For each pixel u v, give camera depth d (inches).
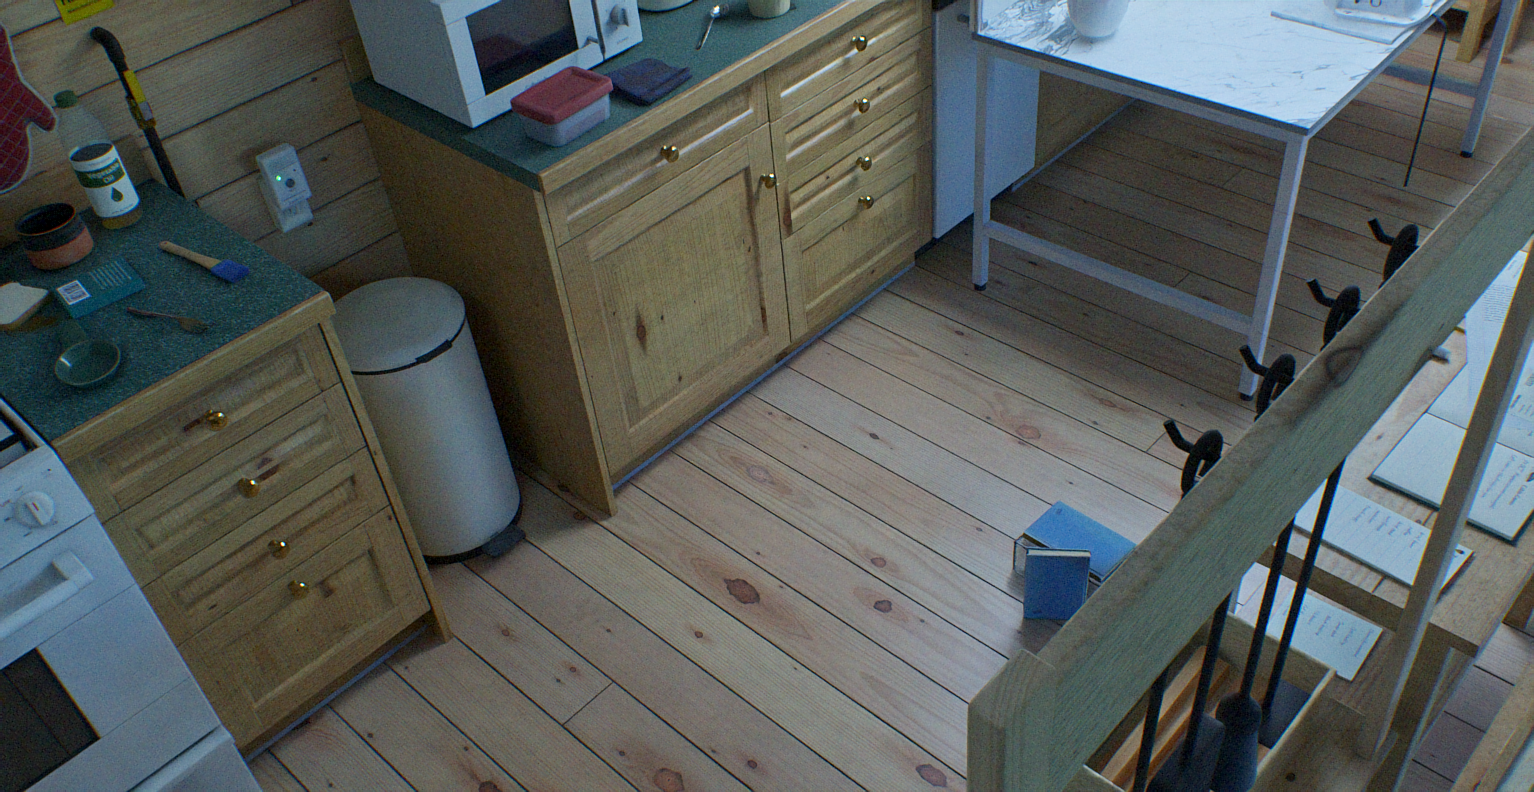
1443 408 75.92
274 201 103.58
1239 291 134.72
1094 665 26.43
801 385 129.10
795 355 132.73
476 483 110.87
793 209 119.26
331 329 87.14
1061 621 104.62
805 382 129.40
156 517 83.69
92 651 79.95
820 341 134.13
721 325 117.96
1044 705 24.88
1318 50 111.89
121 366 79.93
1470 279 37.68
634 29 105.64
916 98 125.99
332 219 110.52
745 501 117.55
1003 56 119.42
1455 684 80.81
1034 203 150.02
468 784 97.68
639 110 99.24
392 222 115.04
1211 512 28.35
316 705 103.75
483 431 109.61
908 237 135.06
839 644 104.60
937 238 144.81
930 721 98.52
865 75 118.64
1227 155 154.21
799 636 105.53
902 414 124.68
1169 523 28.19
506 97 99.01
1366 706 80.15
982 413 123.88
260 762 100.68
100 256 89.55
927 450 120.66
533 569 113.41
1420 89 161.90
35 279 88.04
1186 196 148.51
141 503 82.14
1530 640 99.77
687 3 112.86
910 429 123.00
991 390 126.26
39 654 77.40
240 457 86.12
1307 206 145.09
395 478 108.20
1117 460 117.74
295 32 101.43
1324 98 105.87
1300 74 109.08
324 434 90.57
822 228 123.28
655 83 100.79
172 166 98.57
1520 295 47.74
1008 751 24.41
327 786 98.57
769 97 110.14
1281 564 43.76
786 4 109.13
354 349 100.77
